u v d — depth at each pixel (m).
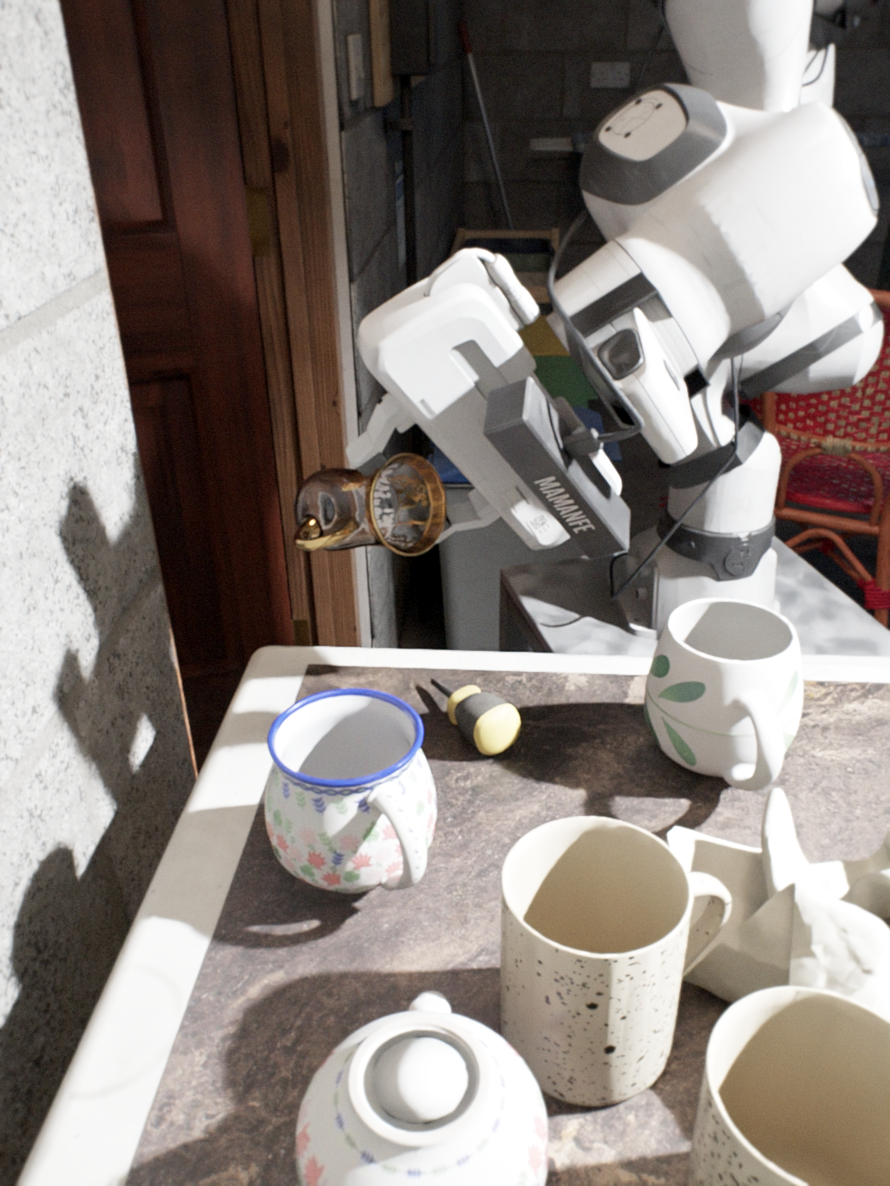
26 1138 0.602
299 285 1.585
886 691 0.726
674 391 0.543
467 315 0.538
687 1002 0.503
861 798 0.629
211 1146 0.443
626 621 1.172
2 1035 0.571
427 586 2.605
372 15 1.697
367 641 1.978
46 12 0.588
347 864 0.526
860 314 0.947
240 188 1.483
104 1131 0.451
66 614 0.635
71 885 0.654
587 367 0.570
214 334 1.571
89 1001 0.687
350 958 0.529
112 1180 0.432
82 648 0.660
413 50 1.824
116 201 1.450
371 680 0.748
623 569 1.207
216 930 0.547
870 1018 0.381
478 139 3.942
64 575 0.631
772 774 0.571
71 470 0.637
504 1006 0.463
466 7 3.723
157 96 1.397
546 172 3.982
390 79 1.839
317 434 1.720
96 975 0.697
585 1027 0.426
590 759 0.666
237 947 0.537
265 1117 0.454
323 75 1.487
